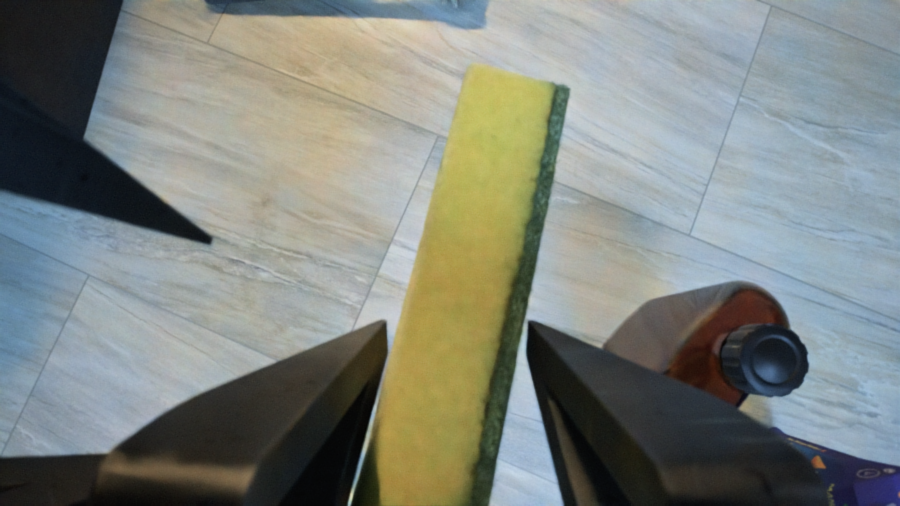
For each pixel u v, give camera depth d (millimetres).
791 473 69
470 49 501
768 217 473
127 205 88
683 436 77
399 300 469
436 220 136
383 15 507
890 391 450
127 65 506
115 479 69
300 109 496
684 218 474
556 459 119
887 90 487
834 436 446
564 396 111
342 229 479
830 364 454
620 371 103
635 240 472
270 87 500
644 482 74
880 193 474
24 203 489
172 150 493
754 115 486
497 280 133
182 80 503
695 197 477
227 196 486
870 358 454
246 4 512
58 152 77
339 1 510
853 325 458
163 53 507
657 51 497
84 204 82
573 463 112
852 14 498
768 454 71
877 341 456
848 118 484
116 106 500
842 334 457
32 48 424
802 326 459
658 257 470
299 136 492
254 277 475
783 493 67
